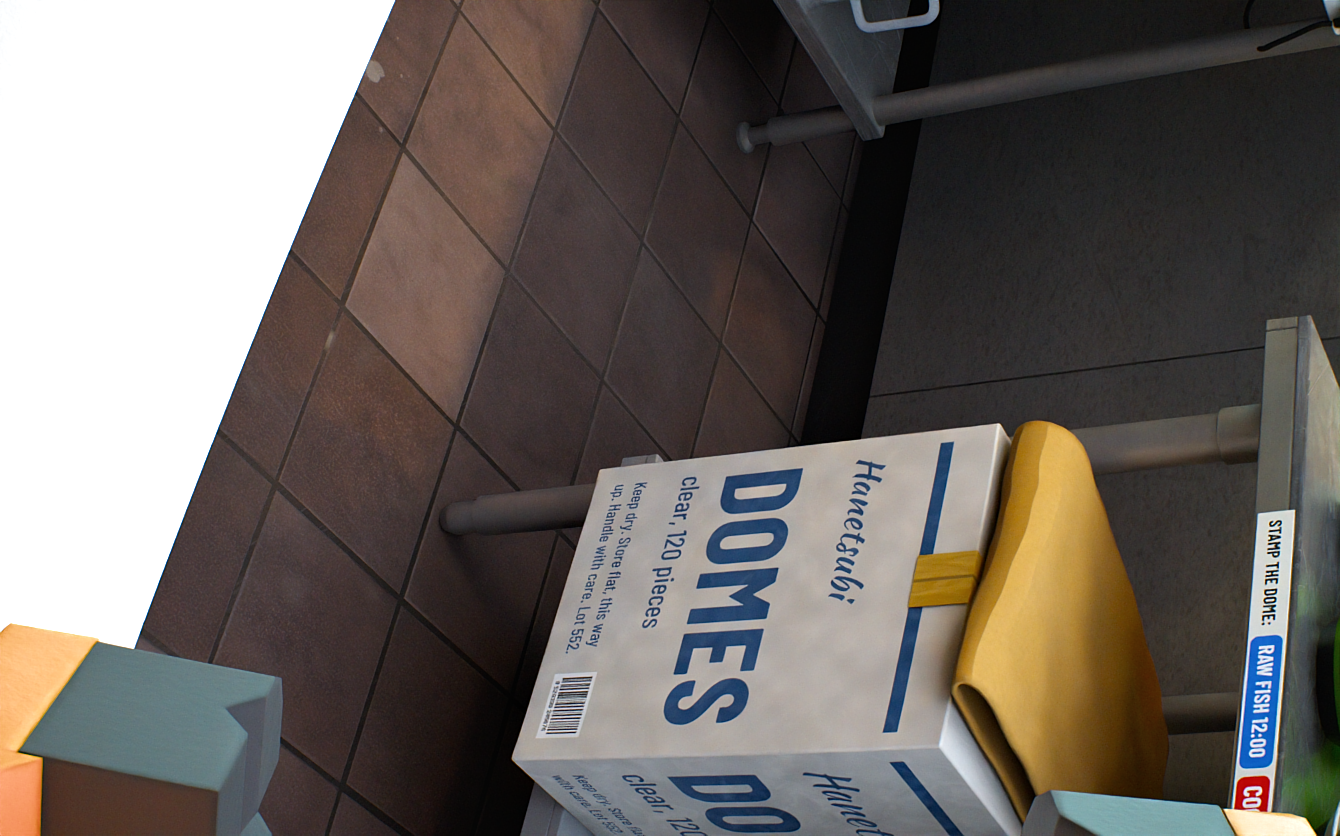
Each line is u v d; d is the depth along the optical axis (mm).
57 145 414
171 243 442
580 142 2339
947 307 2671
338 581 1886
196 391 444
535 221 2240
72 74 419
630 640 1666
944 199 2794
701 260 2552
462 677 2035
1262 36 2301
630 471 1791
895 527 1603
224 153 460
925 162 2857
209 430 446
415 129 2068
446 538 2039
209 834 86
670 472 1765
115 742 88
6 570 390
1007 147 2793
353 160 1974
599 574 1731
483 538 2092
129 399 425
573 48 2347
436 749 1984
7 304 397
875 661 1530
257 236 467
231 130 463
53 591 400
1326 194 2457
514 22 2246
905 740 1469
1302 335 1575
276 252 472
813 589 1604
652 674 1631
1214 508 2276
